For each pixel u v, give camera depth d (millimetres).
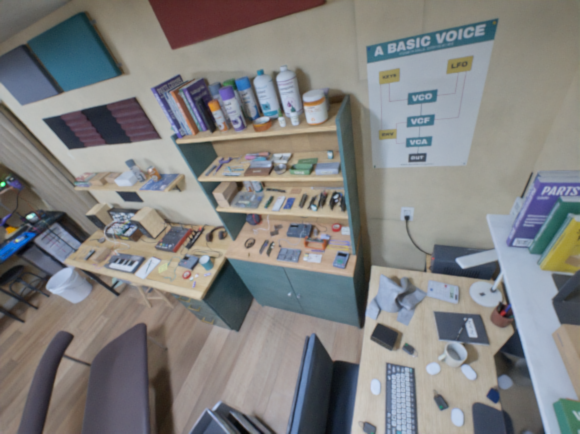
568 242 637
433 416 993
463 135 1101
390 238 1710
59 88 1724
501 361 905
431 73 982
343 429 1232
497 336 1136
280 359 1985
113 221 2602
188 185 2056
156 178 1924
